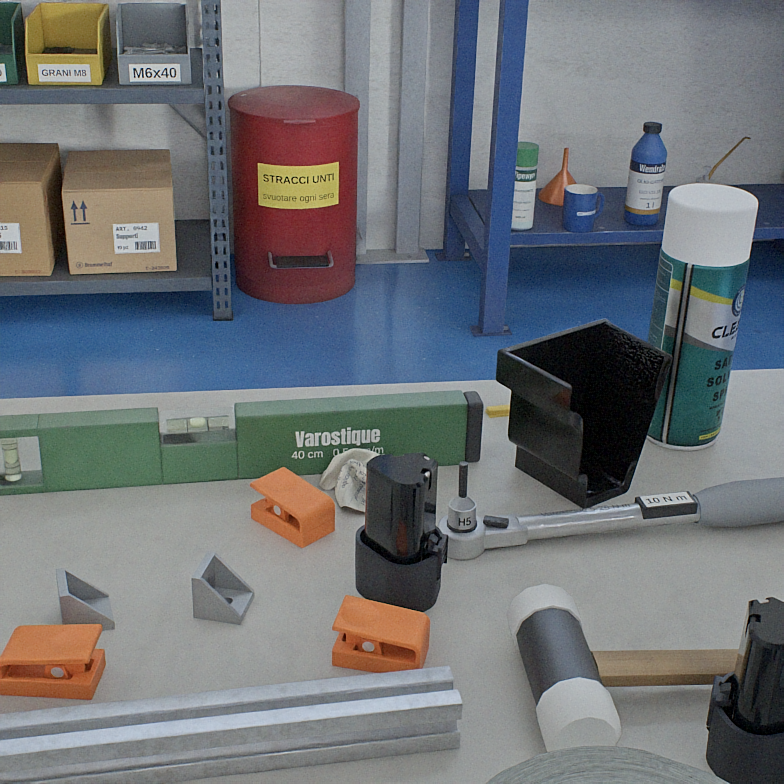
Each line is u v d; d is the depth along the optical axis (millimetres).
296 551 804
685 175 3373
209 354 2760
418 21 3048
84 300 3002
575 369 895
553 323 2961
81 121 3084
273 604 754
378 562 738
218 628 733
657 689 696
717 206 854
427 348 2819
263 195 2906
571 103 3237
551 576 788
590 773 519
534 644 678
